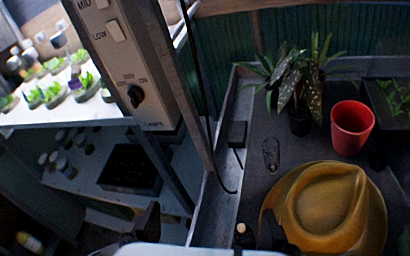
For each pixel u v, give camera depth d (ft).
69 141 3.980
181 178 2.787
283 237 0.481
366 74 2.277
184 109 1.386
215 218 1.700
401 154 1.519
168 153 2.967
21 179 3.572
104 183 2.862
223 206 1.752
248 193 1.740
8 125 2.247
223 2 2.287
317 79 1.464
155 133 3.261
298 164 1.780
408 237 1.002
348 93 2.132
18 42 3.339
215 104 3.136
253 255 0.340
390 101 1.718
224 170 1.983
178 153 3.086
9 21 2.871
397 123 1.554
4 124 2.289
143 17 1.018
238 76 2.855
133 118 1.479
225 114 2.264
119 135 3.739
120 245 0.402
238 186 1.804
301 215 1.199
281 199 1.617
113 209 3.922
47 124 1.894
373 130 1.723
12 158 3.419
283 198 1.618
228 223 1.644
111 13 0.969
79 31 1.091
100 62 1.214
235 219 1.621
